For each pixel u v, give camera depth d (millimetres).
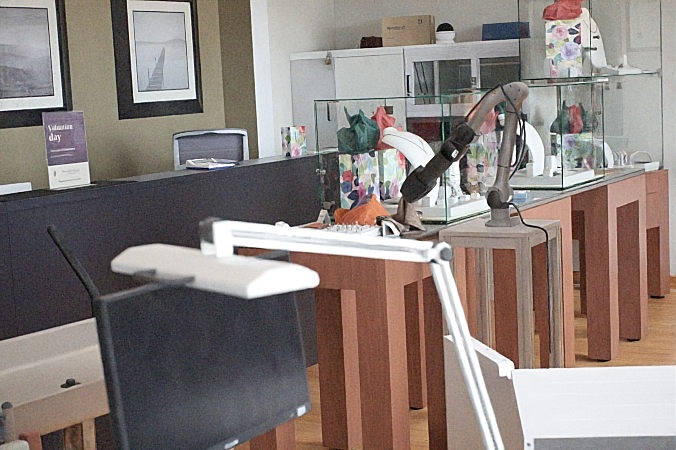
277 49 8169
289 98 8307
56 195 4604
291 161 5984
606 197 5838
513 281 4945
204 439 1890
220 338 1944
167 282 1404
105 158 7119
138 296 1787
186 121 7761
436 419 4488
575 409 2319
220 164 5558
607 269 5884
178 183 5231
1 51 6371
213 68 7992
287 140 6175
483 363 2854
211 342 1924
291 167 5986
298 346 2131
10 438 2650
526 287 3877
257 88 7969
